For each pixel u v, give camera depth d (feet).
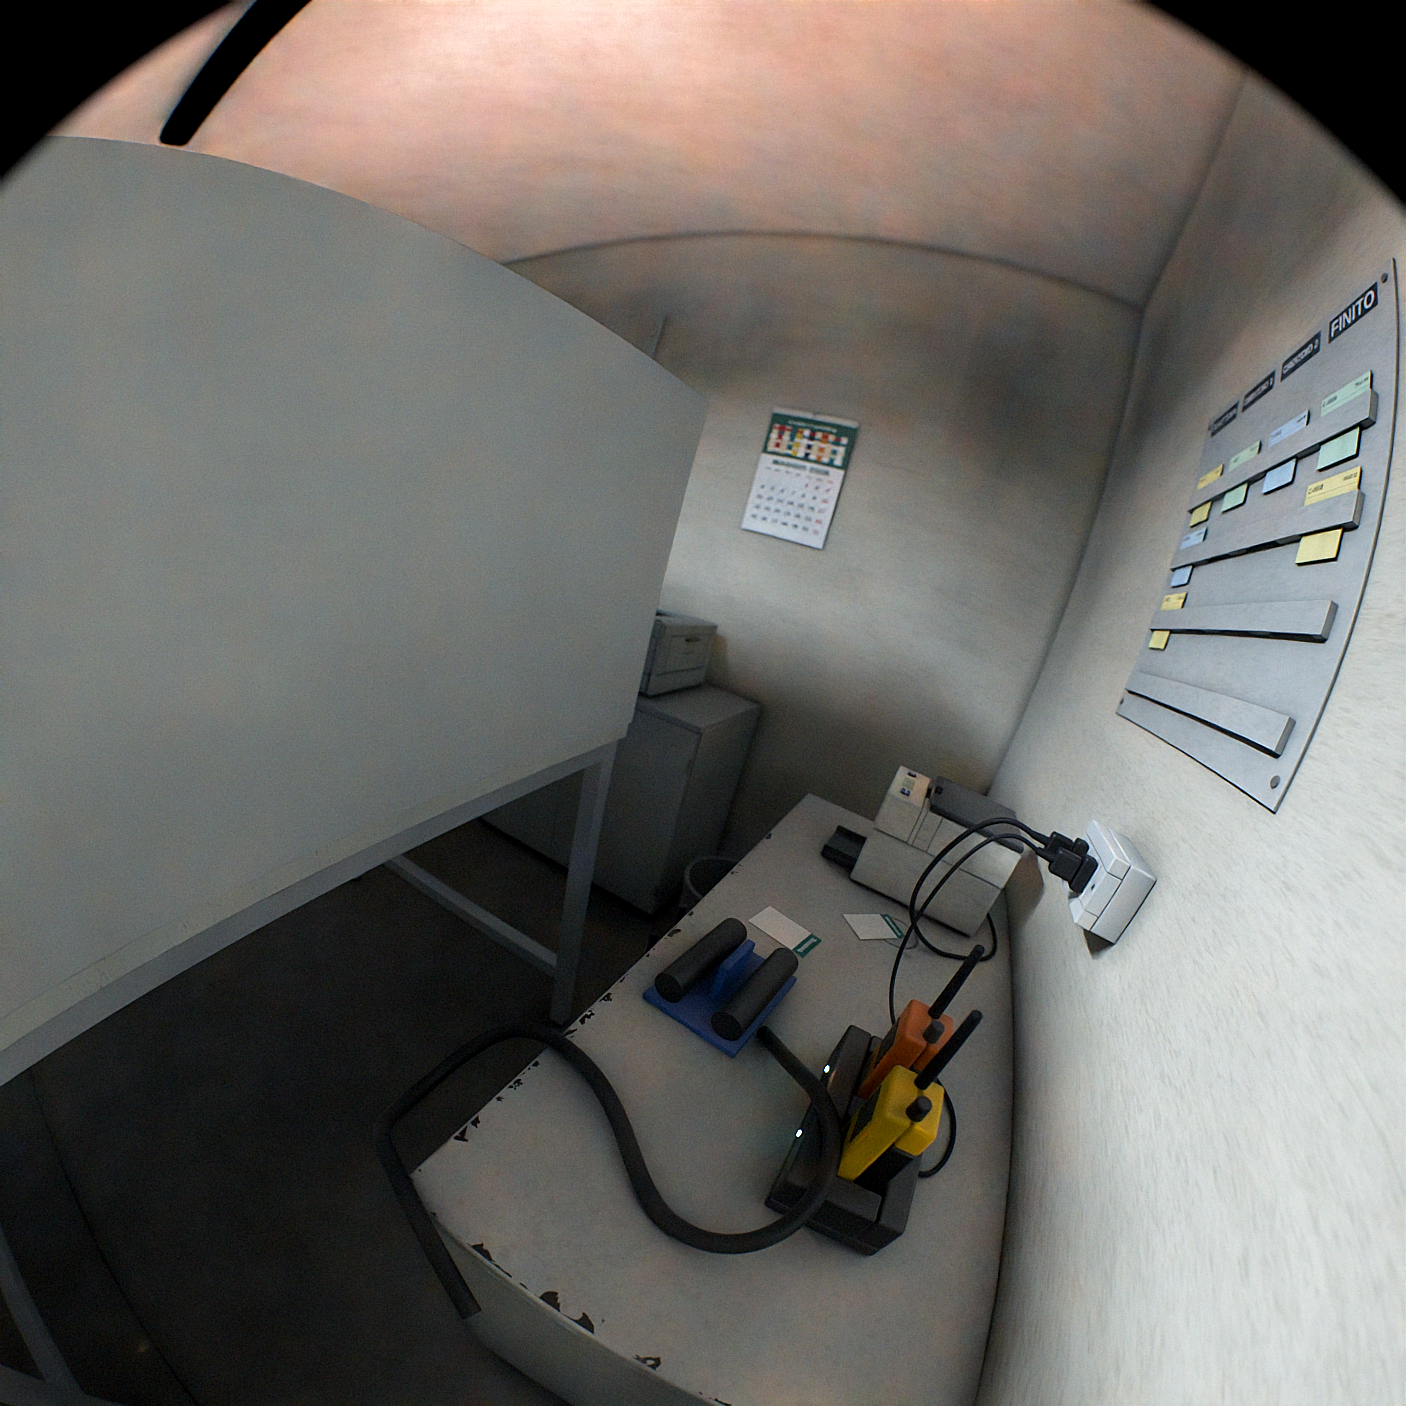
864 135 1.884
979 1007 2.101
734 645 6.208
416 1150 3.291
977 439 4.123
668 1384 0.795
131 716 0.860
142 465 0.613
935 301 3.596
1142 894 1.388
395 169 2.472
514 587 1.943
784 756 6.431
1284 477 0.816
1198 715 1.298
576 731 2.840
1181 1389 0.349
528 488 1.731
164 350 0.493
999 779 5.034
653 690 5.308
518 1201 1.078
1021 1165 1.360
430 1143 3.377
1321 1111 0.429
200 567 0.875
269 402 0.795
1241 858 0.936
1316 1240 0.308
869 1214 1.059
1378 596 0.490
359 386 0.972
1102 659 2.722
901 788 2.613
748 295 4.359
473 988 4.769
